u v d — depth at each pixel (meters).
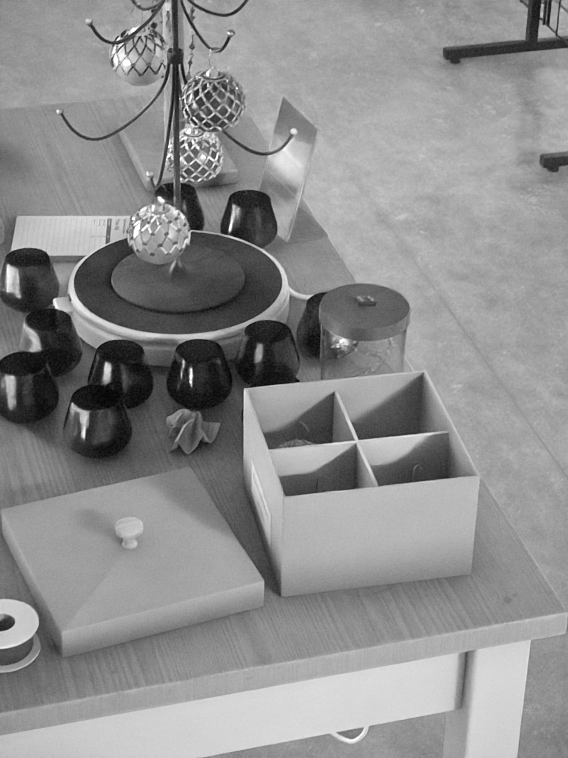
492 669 1.732
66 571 1.676
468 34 4.820
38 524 1.734
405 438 1.744
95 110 2.577
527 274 3.762
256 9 4.938
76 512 1.751
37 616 1.623
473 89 4.527
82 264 2.121
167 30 2.357
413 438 1.746
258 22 4.862
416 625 1.669
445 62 4.663
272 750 2.607
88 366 2.022
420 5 4.984
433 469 1.770
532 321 3.606
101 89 4.485
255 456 1.757
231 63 4.632
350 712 1.735
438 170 4.151
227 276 2.092
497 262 3.802
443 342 3.535
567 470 3.190
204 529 1.732
